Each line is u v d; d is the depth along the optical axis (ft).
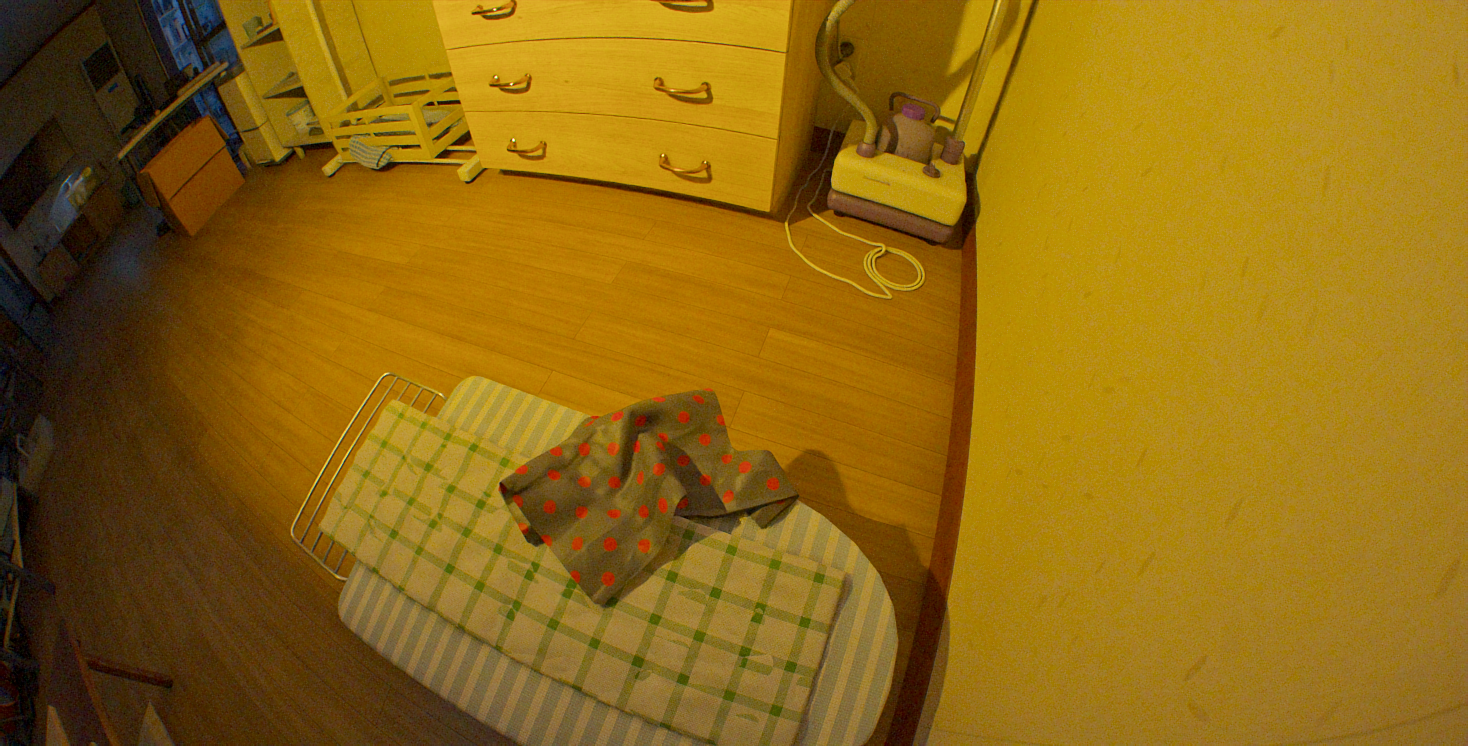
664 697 1.288
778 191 3.186
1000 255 2.443
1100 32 1.244
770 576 1.477
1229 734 0.376
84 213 3.786
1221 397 0.655
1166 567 0.709
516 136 3.121
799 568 1.491
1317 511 0.357
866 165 2.967
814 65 2.899
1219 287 0.686
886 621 1.439
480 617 1.359
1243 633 0.444
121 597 1.527
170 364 2.667
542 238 3.269
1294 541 0.393
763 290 3.037
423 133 3.472
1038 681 1.009
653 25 2.158
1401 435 0.203
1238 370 0.611
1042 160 1.945
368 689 1.727
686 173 2.910
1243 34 0.443
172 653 1.493
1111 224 1.225
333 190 3.887
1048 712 0.904
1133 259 1.076
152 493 2.016
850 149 3.042
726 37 2.137
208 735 1.317
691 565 1.503
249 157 4.719
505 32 2.320
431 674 1.269
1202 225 0.747
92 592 1.421
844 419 2.586
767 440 2.508
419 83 3.947
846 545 1.565
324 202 3.773
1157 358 0.912
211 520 2.016
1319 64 0.245
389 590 1.391
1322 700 0.230
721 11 2.002
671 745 1.233
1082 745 0.725
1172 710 0.531
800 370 2.735
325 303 2.975
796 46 2.263
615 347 2.773
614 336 2.814
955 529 2.039
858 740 1.249
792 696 1.304
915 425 2.584
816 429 2.550
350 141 3.639
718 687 1.319
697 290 3.017
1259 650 0.394
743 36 2.107
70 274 3.908
